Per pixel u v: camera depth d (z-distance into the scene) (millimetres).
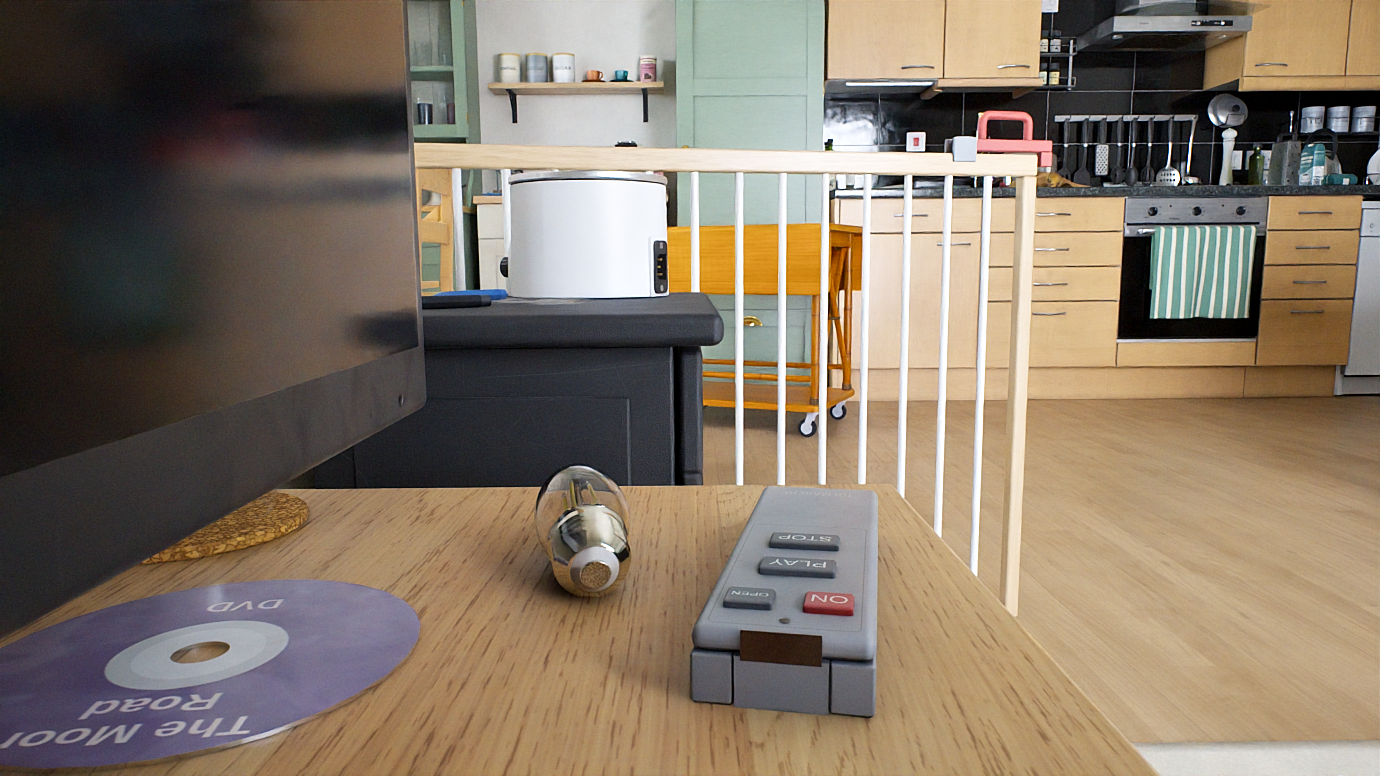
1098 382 3983
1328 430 3237
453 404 618
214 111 192
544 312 621
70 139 147
